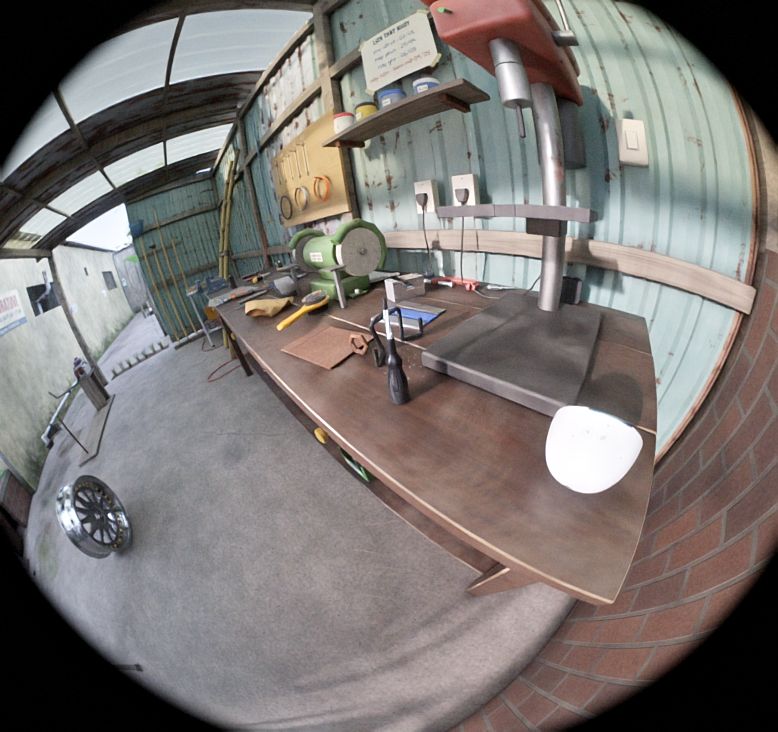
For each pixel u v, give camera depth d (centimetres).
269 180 155.7
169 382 211.8
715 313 30.9
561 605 43.0
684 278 33.5
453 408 32.1
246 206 213.7
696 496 23.5
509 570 24.7
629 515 14.0
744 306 20.7
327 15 40.2
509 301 53.8
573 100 25.1
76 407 178.9
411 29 34.8
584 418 17.3
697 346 38.0
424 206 75.2
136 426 149.2
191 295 237.7
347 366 44.2
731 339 27.8
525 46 12.8
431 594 59.9
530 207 20.7
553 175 32.6
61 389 171.3
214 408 167.6
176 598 43.5
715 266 27.0
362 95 69.9
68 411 170.0
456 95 41.8
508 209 22.5
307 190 116.8
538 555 14.3
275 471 116.3
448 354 38.0
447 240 80.6
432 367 39.5
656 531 31.6
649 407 23.9
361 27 42.9
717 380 33.2
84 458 101.8
